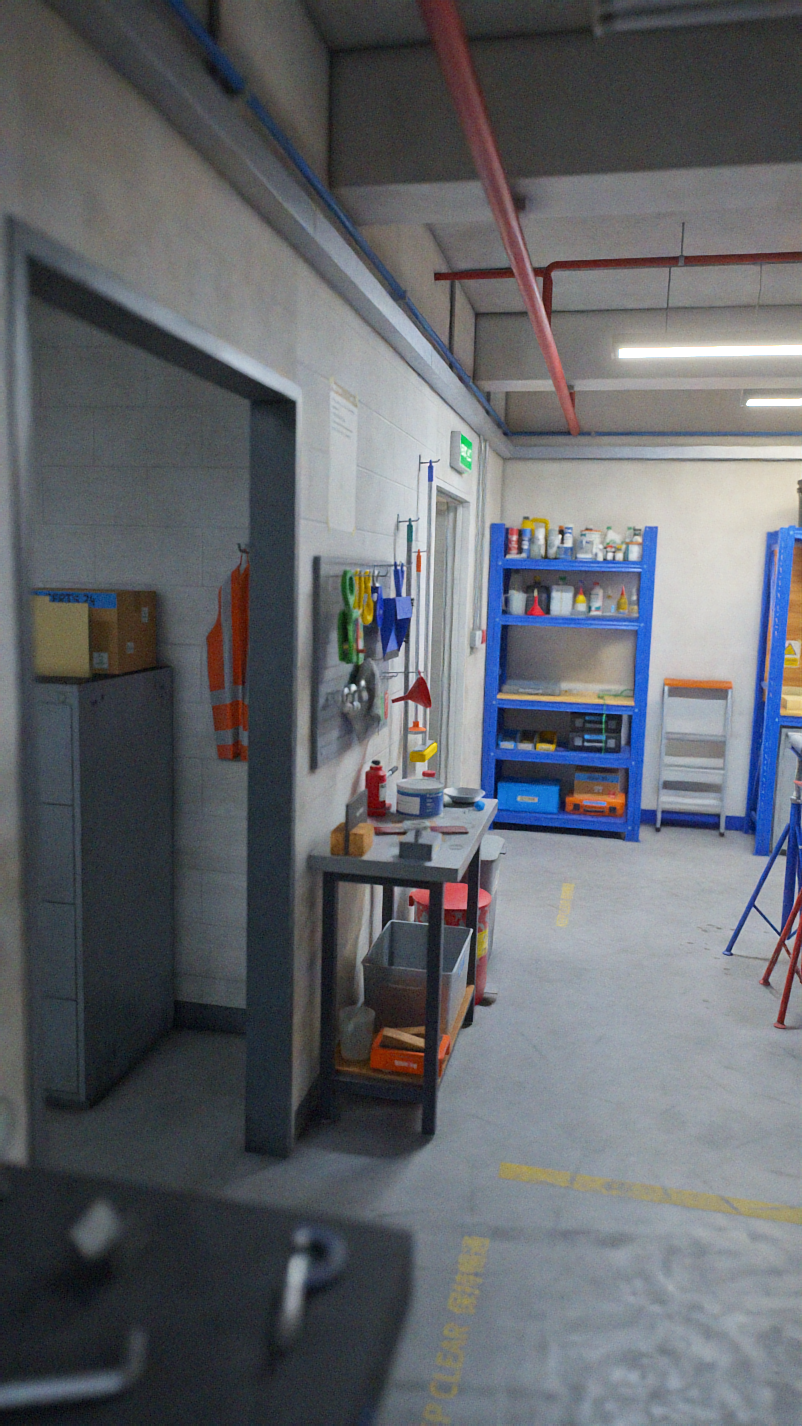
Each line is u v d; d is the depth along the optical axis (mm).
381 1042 3035
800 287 4657
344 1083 2988
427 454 4241
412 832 2957
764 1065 3458
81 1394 966
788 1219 2621
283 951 2750
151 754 3326
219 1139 2916
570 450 6588
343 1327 1064
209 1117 3031
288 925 2737
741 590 6540
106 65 1576
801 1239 2543
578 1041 3598
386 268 3154
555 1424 1966
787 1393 2058
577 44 2531
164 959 3515
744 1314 2277
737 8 1756
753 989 4103
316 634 2798
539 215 2861
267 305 2317
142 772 3270
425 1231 2533
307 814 2848
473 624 5790
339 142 2689
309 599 2754
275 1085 2808
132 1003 3293
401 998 3228
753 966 4350
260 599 2635
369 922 3679
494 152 2259
